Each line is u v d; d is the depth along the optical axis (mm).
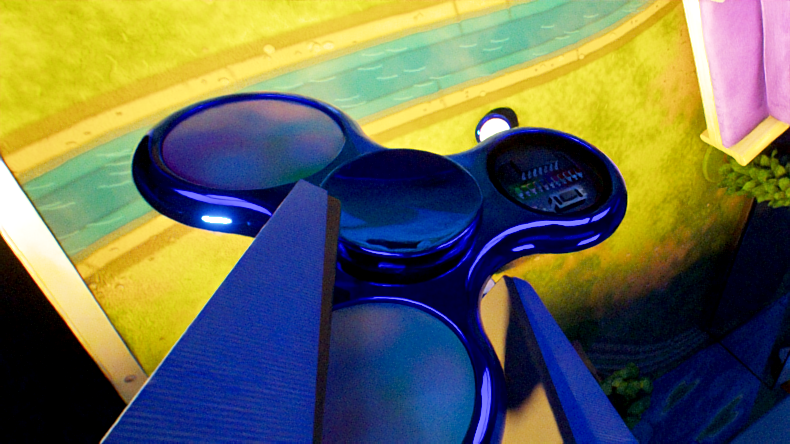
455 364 54
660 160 517
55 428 856
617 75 425
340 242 58
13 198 234
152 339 302
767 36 443
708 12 391
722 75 438
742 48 430
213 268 303
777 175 508
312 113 80
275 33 266
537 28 358
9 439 1066
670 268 634
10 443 1070
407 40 308
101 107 238
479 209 68
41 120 228
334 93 297
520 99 378
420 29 310
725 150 510
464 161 80
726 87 449
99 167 248
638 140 481
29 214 240
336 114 81
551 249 75
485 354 55
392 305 57
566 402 53
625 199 85
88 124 238
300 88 285
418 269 62
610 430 52
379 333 53
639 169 503
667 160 524
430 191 70
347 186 66
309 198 50
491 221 71
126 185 258
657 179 529
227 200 63
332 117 81
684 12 437
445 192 70
